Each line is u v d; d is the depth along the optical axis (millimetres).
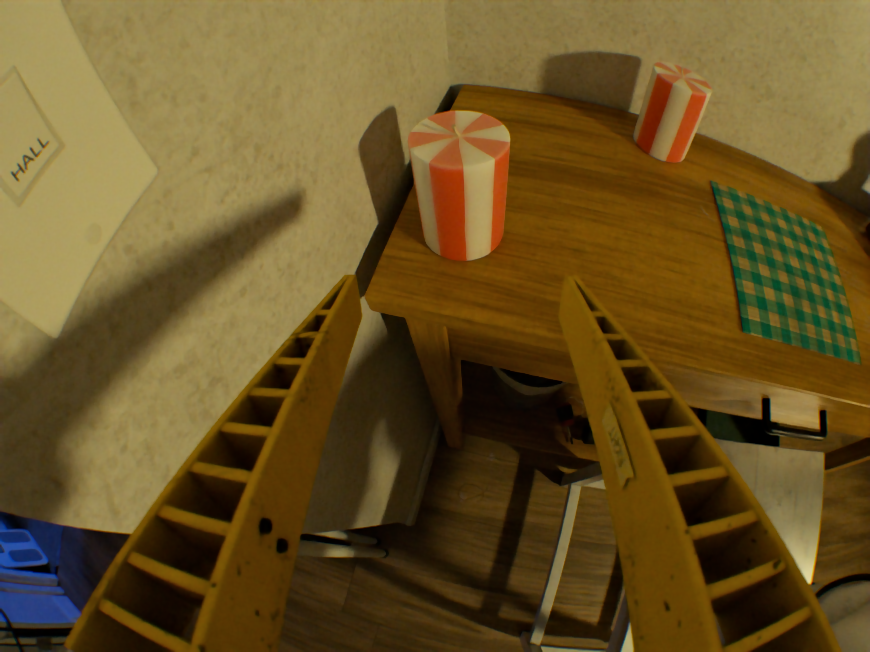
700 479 53
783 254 299
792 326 262
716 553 51
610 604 779
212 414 179
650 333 275
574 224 327
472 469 990
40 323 72
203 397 170
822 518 745
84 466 96
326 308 106
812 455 360
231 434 65
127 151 91
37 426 74
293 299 242
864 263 290
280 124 180
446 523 928
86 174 77
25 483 66
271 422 79
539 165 365
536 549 877
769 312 271
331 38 192
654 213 330
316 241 254
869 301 265
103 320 104
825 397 230
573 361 109
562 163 365
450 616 808
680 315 279
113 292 107
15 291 60
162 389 141
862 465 780
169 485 52
